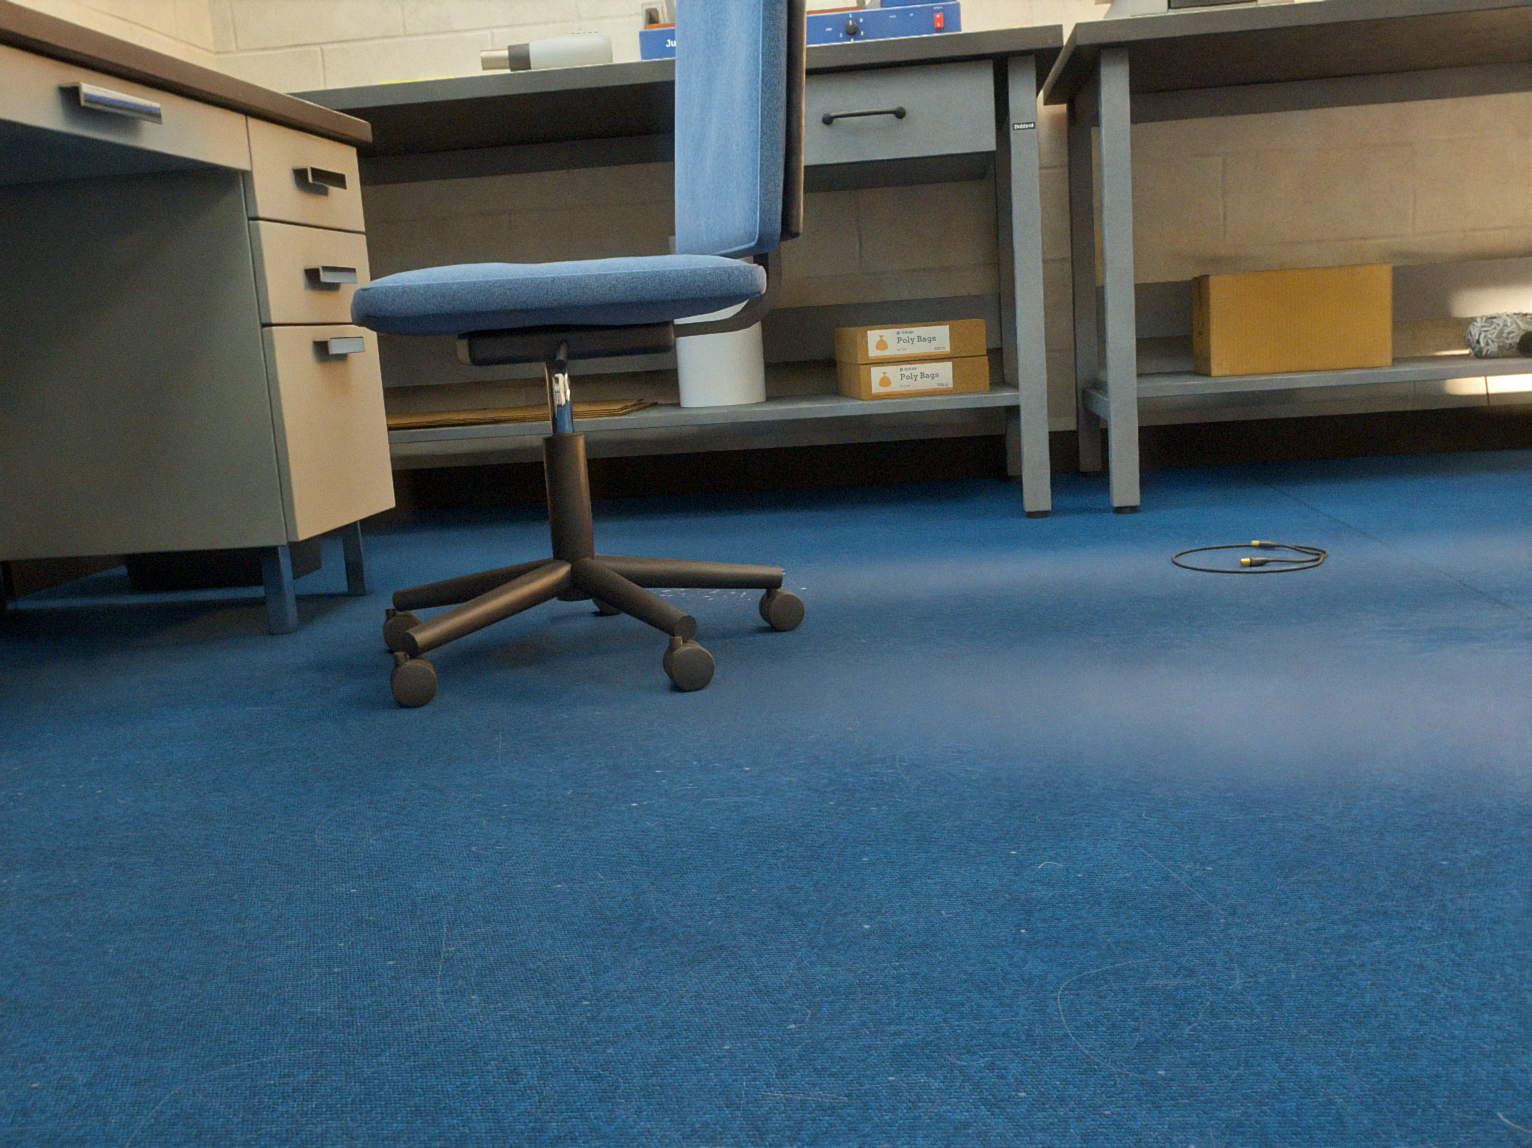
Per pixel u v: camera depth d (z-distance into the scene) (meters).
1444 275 3.199
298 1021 0.882
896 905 0.994
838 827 1.154
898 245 3.404
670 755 1.381
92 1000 0.931
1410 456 3.329
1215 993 0.838
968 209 3.374
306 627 2.157
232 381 2.026
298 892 1.094
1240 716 1.381
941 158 2.694
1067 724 1.394
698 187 1.854
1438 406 3.345
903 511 2.984
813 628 1.908
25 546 2.099
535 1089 0.783
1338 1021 0.797
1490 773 1.176
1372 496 2.746
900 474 3.489
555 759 1.394
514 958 0.951
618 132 3.255
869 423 3.482
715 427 3.520
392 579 2.553
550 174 3.455
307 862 1.157
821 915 0.986
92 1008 0.919
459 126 3.004
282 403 2.027
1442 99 3.232
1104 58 2.598
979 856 1.073
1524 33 2.748
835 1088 0.763
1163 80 3.032
